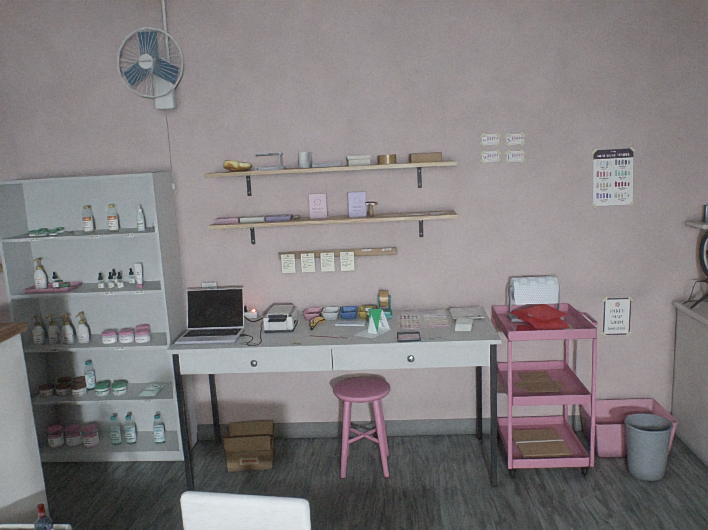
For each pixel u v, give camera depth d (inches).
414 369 144.21
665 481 121.60
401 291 140.97
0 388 71.75
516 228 136.92
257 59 133.30
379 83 132.83
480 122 133.17
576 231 136.31
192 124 136.62
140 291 133.00
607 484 121.81
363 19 130.59
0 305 147.00
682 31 127.48
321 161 136.57
